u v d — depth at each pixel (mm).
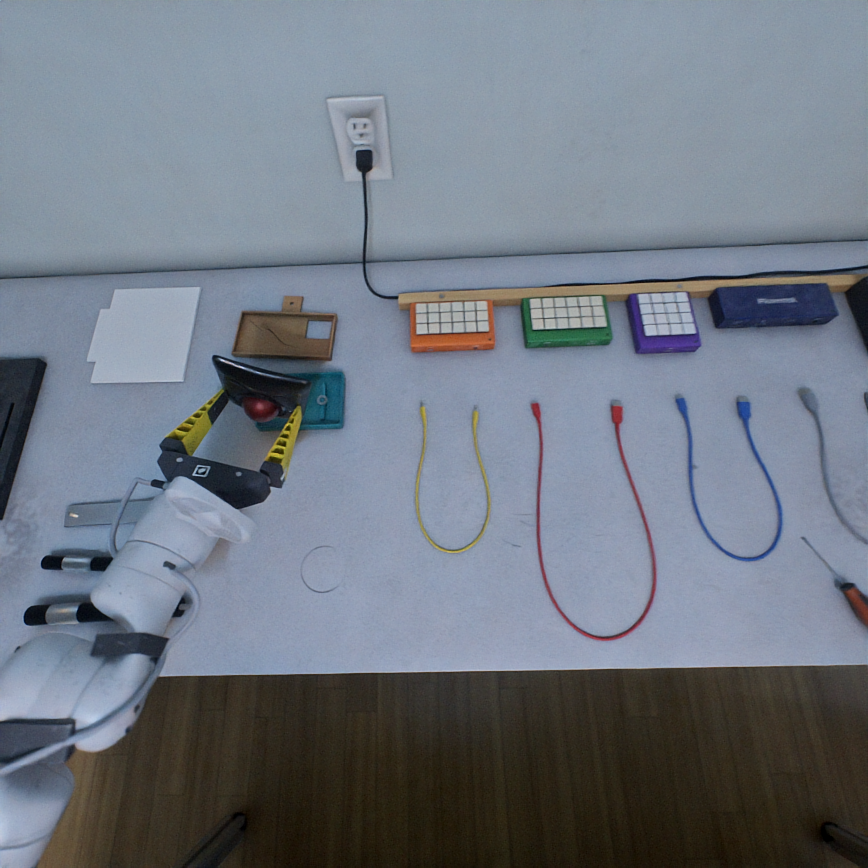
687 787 1158
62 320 786
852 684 1219
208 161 630
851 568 603
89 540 656
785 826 1124
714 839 1121
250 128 588
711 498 641
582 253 790
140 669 374
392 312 765
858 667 1232
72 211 703
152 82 535
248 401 566
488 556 627
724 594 599
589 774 1176
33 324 786
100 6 467
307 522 653
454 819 1156
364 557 633
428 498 657
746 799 1145
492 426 690
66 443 709
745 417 672
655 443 671
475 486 660
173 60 514
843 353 707
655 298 720
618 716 1216
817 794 1143
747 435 670
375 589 618
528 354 728
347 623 605
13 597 634
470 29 492
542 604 604
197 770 1213
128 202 690
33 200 683
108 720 345
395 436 691
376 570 627
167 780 1208
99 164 631
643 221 743
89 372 750
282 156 625
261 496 512
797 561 609
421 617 604
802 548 614
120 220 721
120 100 553
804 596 594
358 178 654
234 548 644
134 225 730
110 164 631
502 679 1256
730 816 1135
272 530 651
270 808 1179
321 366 736
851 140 619
